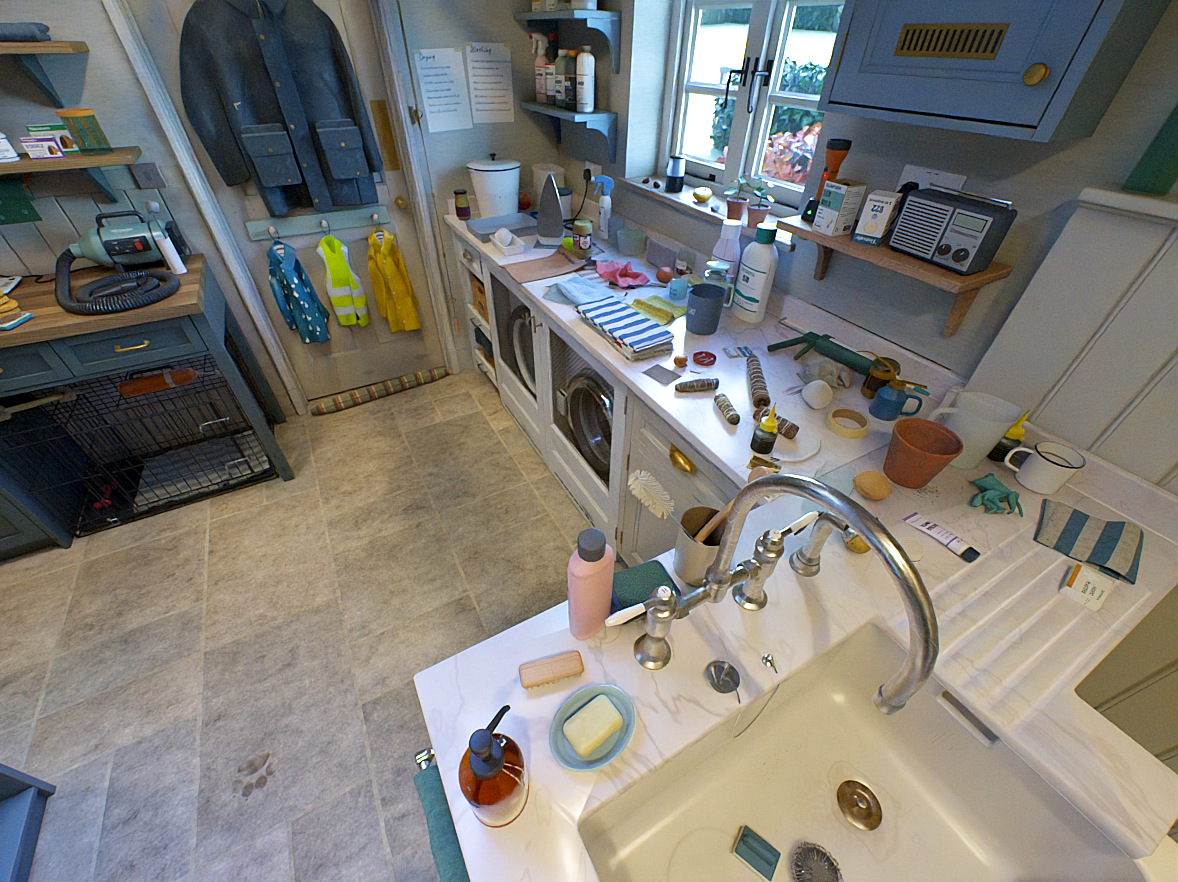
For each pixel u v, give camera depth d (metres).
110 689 1.570
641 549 1.694
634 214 2.169
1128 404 0.919
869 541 0.428
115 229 1.820
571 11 1.774
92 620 1.751
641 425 1.399
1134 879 0.580
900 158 1.173
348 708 1.532
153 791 1.361
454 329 2.867
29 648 1.670
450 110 2.230
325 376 2.753
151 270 1.829
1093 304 0.914
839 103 1.146
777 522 0.934
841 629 0.767
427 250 2.535
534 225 2.207
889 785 0.818
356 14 1.969
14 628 1.725
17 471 1.823
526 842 0.562
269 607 1.797
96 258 1.821
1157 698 1.018
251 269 2.291
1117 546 0.865
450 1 2.012
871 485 0.954
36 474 1.921
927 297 1.218
